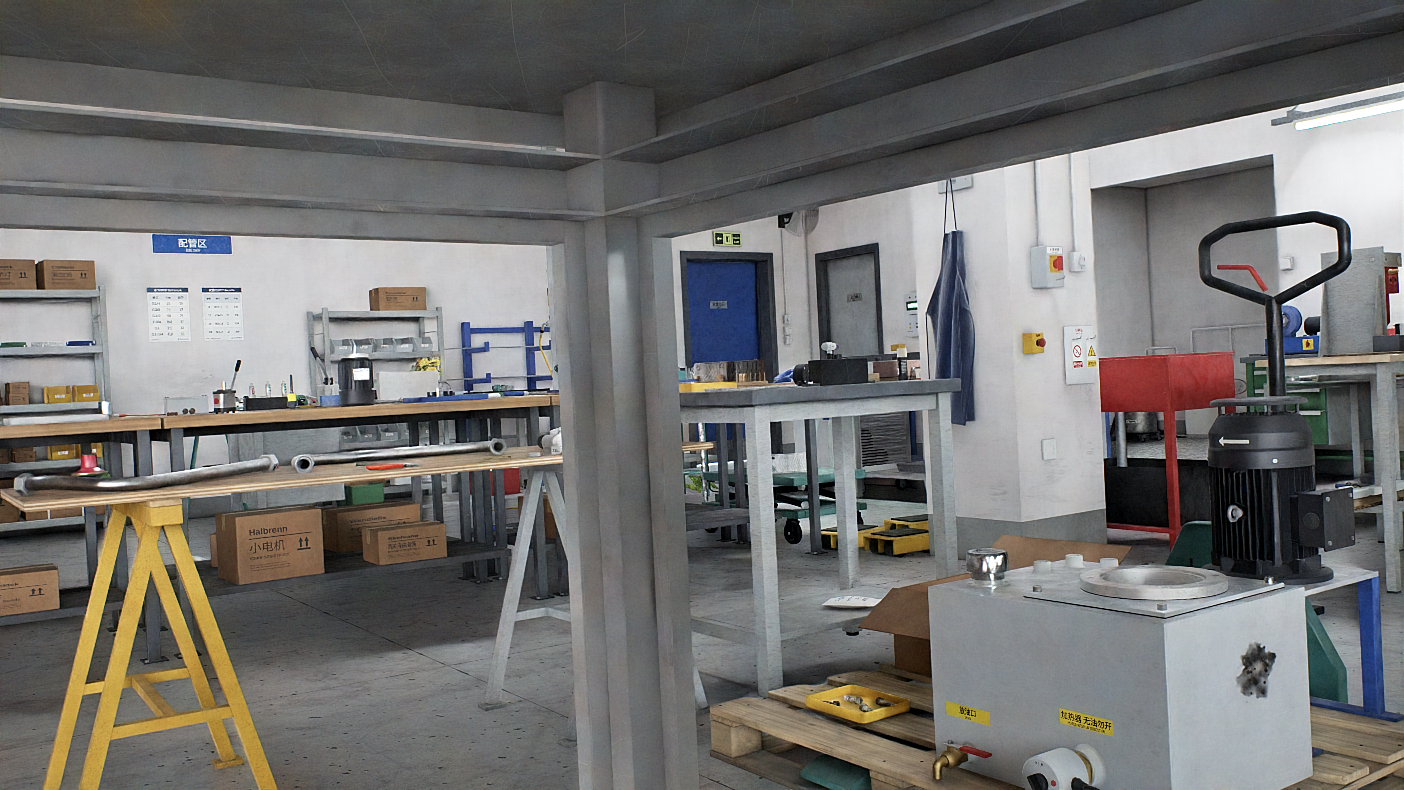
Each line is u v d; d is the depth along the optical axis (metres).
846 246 12.325
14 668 4.142
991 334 5.226
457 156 0.780
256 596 5.420
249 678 3.815
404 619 4.684
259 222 0.699
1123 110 0.528
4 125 0.633
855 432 8.237
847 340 12.502
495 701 3.308
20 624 5.004
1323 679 2.752
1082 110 0.544
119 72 0.724
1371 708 2.445
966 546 5.405
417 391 5.677
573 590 0.836
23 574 4.151
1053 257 5.159
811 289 12.818
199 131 0.671
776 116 0.708
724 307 12.469
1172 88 0.509
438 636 4.324
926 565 5.336
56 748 2.701
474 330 10.622
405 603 5.042
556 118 0.912
